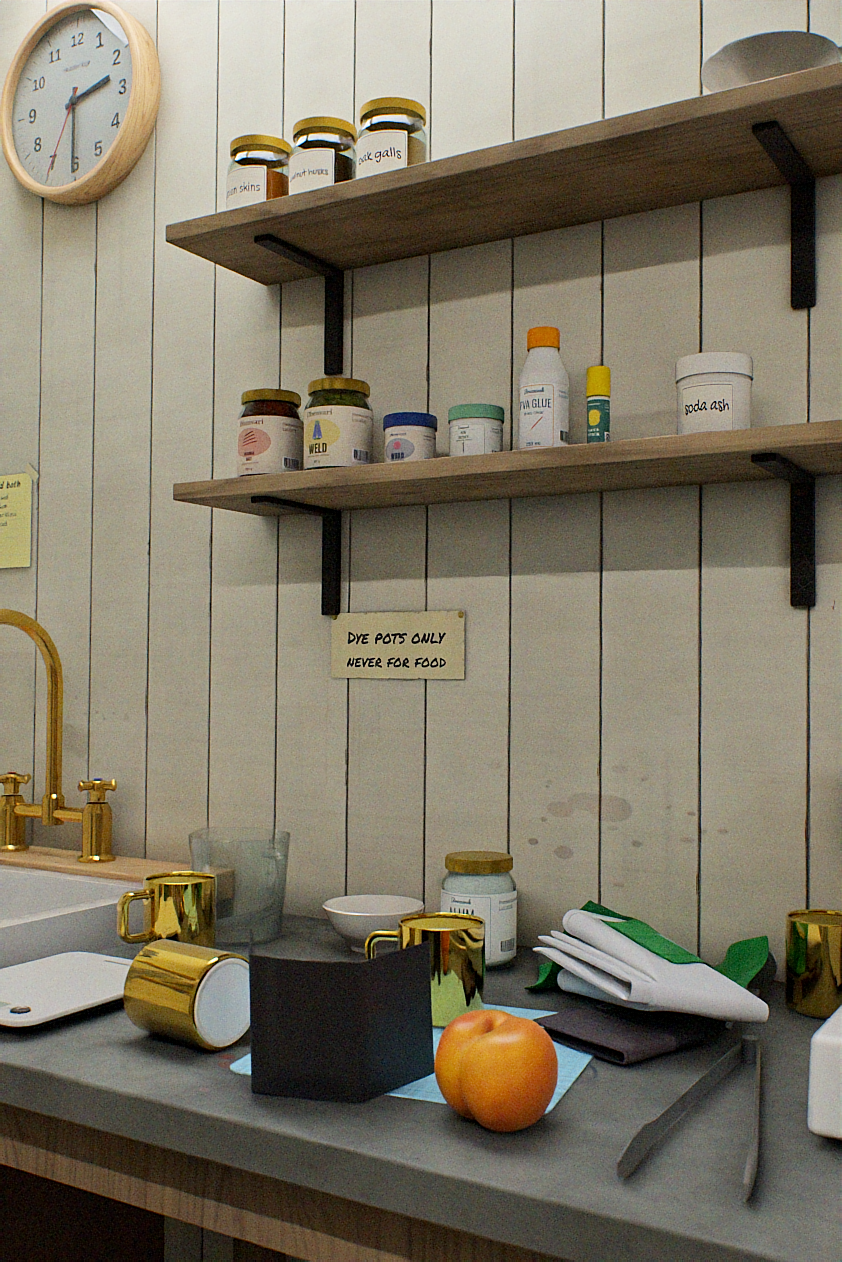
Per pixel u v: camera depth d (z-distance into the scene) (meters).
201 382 1.732
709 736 1.340
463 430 1.372
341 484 1.383
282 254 1.523
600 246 1.422
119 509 1.808
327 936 1.487
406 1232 0.852
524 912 1.449
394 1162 0.809
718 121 1.163
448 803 1.507
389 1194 0.810
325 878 1.599
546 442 1.325
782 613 1.302
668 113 1.172
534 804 1.446
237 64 1.713
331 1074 0.912
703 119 1.160
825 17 1.295
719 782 1.332
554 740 1.435
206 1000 1.020
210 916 1.361
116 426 1.816
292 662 1.636
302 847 1.619
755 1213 0.734
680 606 1.360
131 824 1.779
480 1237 0.822
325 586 1.597
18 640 1.913
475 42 1.515
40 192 1.848
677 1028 1.056
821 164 1.260
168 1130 0.911
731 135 1.194
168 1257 1.721
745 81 1.198
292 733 1.633
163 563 1.760
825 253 1.289
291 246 1.510
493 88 1.500
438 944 1.099
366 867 1.566
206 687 1.712
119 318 1.818
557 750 1.433
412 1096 0.925
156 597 1.765
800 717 1.290
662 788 1.366
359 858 1.572
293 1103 0.913
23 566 1.907
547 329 1.339
